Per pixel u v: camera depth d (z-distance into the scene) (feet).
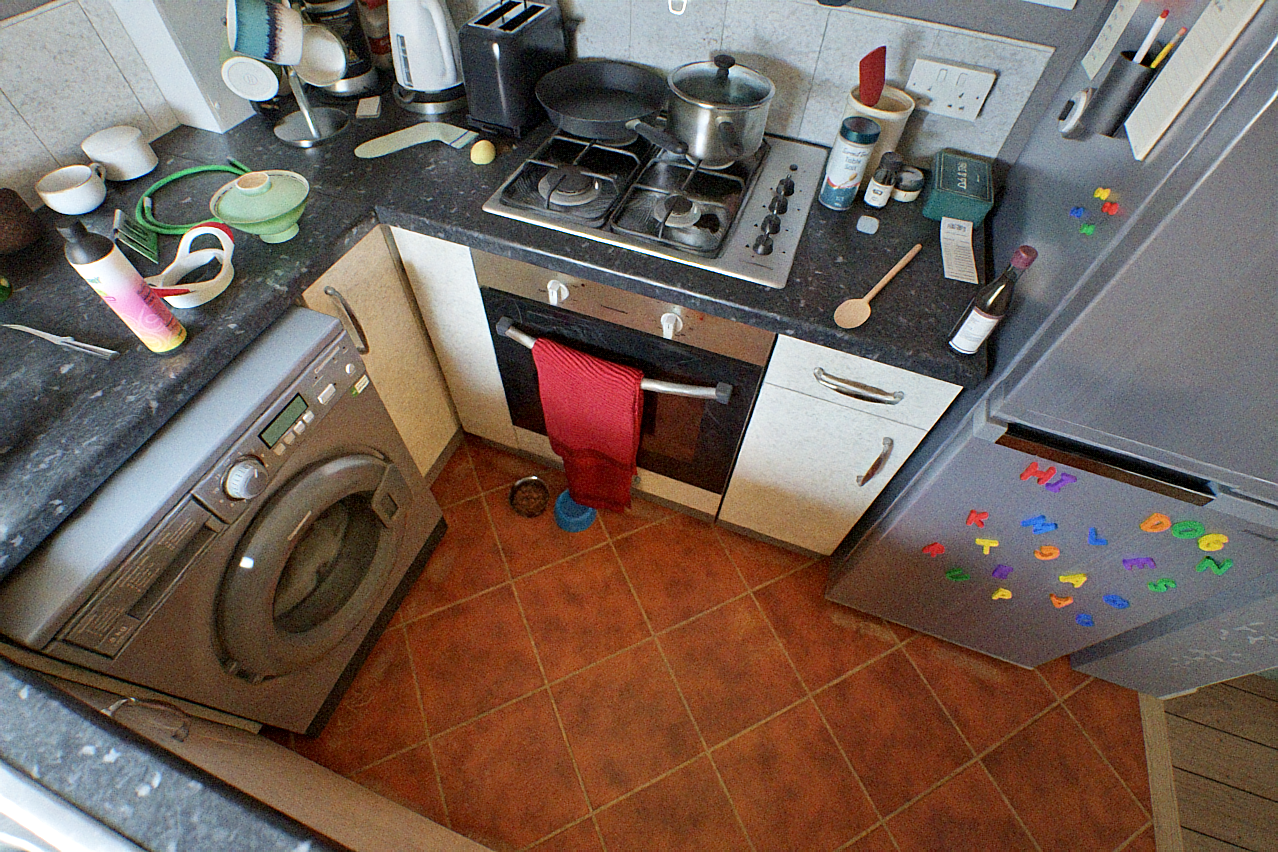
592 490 5.109
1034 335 2.572
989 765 4.376
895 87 3.636
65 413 2.414
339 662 4.194
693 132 3.477
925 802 4.212
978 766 4.369
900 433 3.414
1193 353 2.156
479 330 4.114
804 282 3.145
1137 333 2.180
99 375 2.547
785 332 3.042
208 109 3.716
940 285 3.188
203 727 3.017
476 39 3.471
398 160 3.716
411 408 4.593
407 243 3.657
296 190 3.057
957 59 3.399
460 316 4.064
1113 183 2.256
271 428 2.879
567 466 4.932
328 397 3.202
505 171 3.683
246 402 2.754
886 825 4.121
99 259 2.205
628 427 3.897
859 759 4.372
